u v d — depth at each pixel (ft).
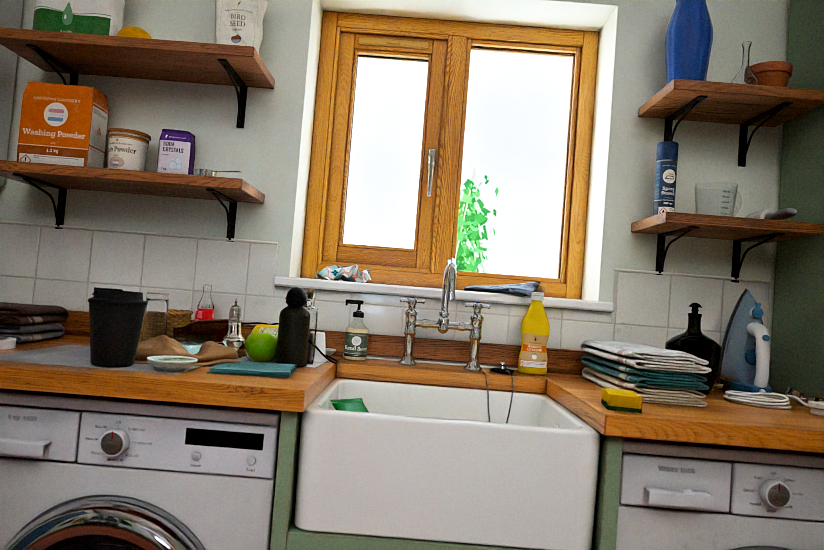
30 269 5.703
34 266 5.704
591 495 3.671
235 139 5.768
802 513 3.765
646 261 5.716
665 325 5.670
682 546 3.772
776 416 4.024
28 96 5.316
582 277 6.271
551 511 3.655
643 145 5.757
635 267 5.714
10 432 3.768
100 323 3.819
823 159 5.086
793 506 3.766
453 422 3.679
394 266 6.327
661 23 5.801
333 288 5.618
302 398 3.596
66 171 4.966
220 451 3.760
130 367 3.942
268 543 3.761
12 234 5.717
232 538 3.753
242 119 5.755
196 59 5.155
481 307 5.366
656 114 5.642
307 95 5.916
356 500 3.661
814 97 4.976
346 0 6.125
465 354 5.622
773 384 5.531
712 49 5.790
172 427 3.767
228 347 4.568
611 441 3.663
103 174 4.964
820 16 5.271
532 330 5.361
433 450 3.666
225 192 5.192
